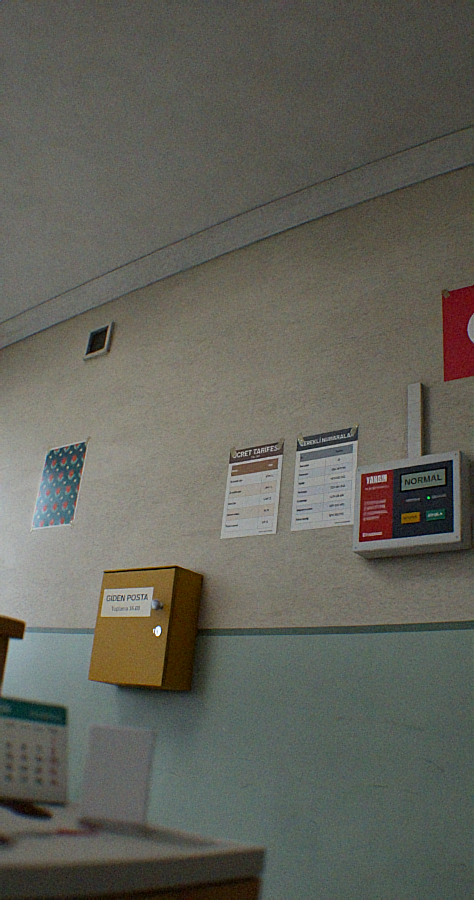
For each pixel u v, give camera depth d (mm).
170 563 2302
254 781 1821
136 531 2454
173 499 2402
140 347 2838
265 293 2511
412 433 1916
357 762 1675
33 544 2791
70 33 1897
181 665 2051
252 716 1904
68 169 2462
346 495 1993
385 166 2302
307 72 1991
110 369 2908
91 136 2303
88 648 2385
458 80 1946
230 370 2469
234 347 2501
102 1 1788
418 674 1673
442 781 1532
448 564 1736
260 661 1957
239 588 2097
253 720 1897
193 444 2443
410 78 1966
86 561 2556
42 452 2989
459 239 2083
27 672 2534
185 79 2053
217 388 2475
